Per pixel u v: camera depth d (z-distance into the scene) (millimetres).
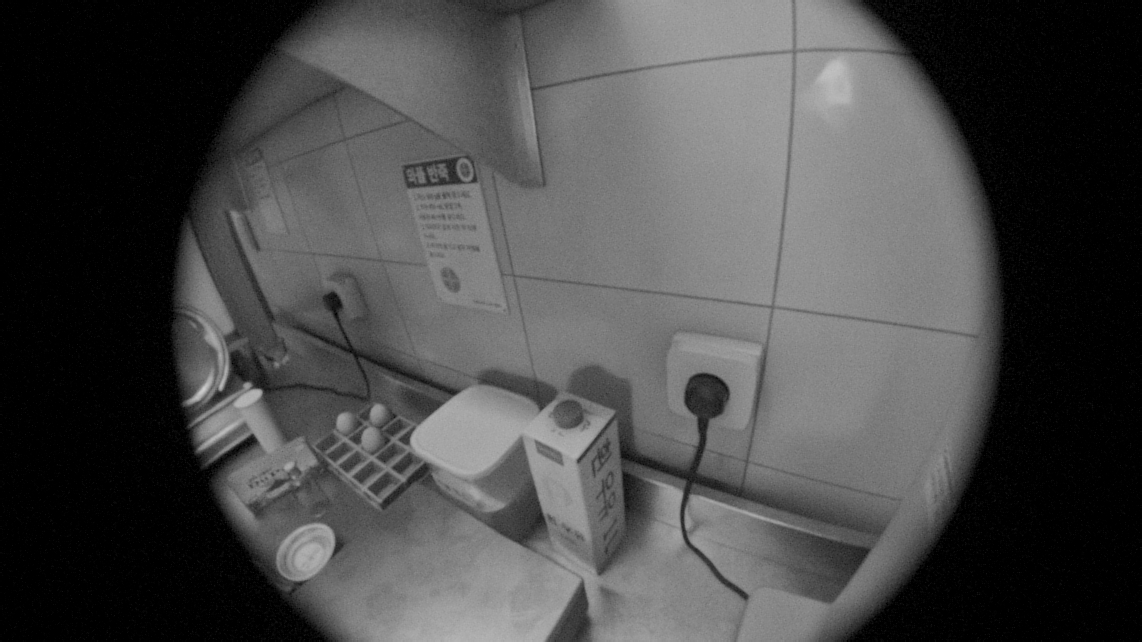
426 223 495
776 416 361
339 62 195
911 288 251
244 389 686
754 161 271
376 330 734
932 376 267
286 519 504
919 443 294
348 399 789
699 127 279
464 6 264
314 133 547
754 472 407
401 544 373
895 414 296
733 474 424
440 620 300
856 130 227
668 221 328
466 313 545
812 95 232
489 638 285
